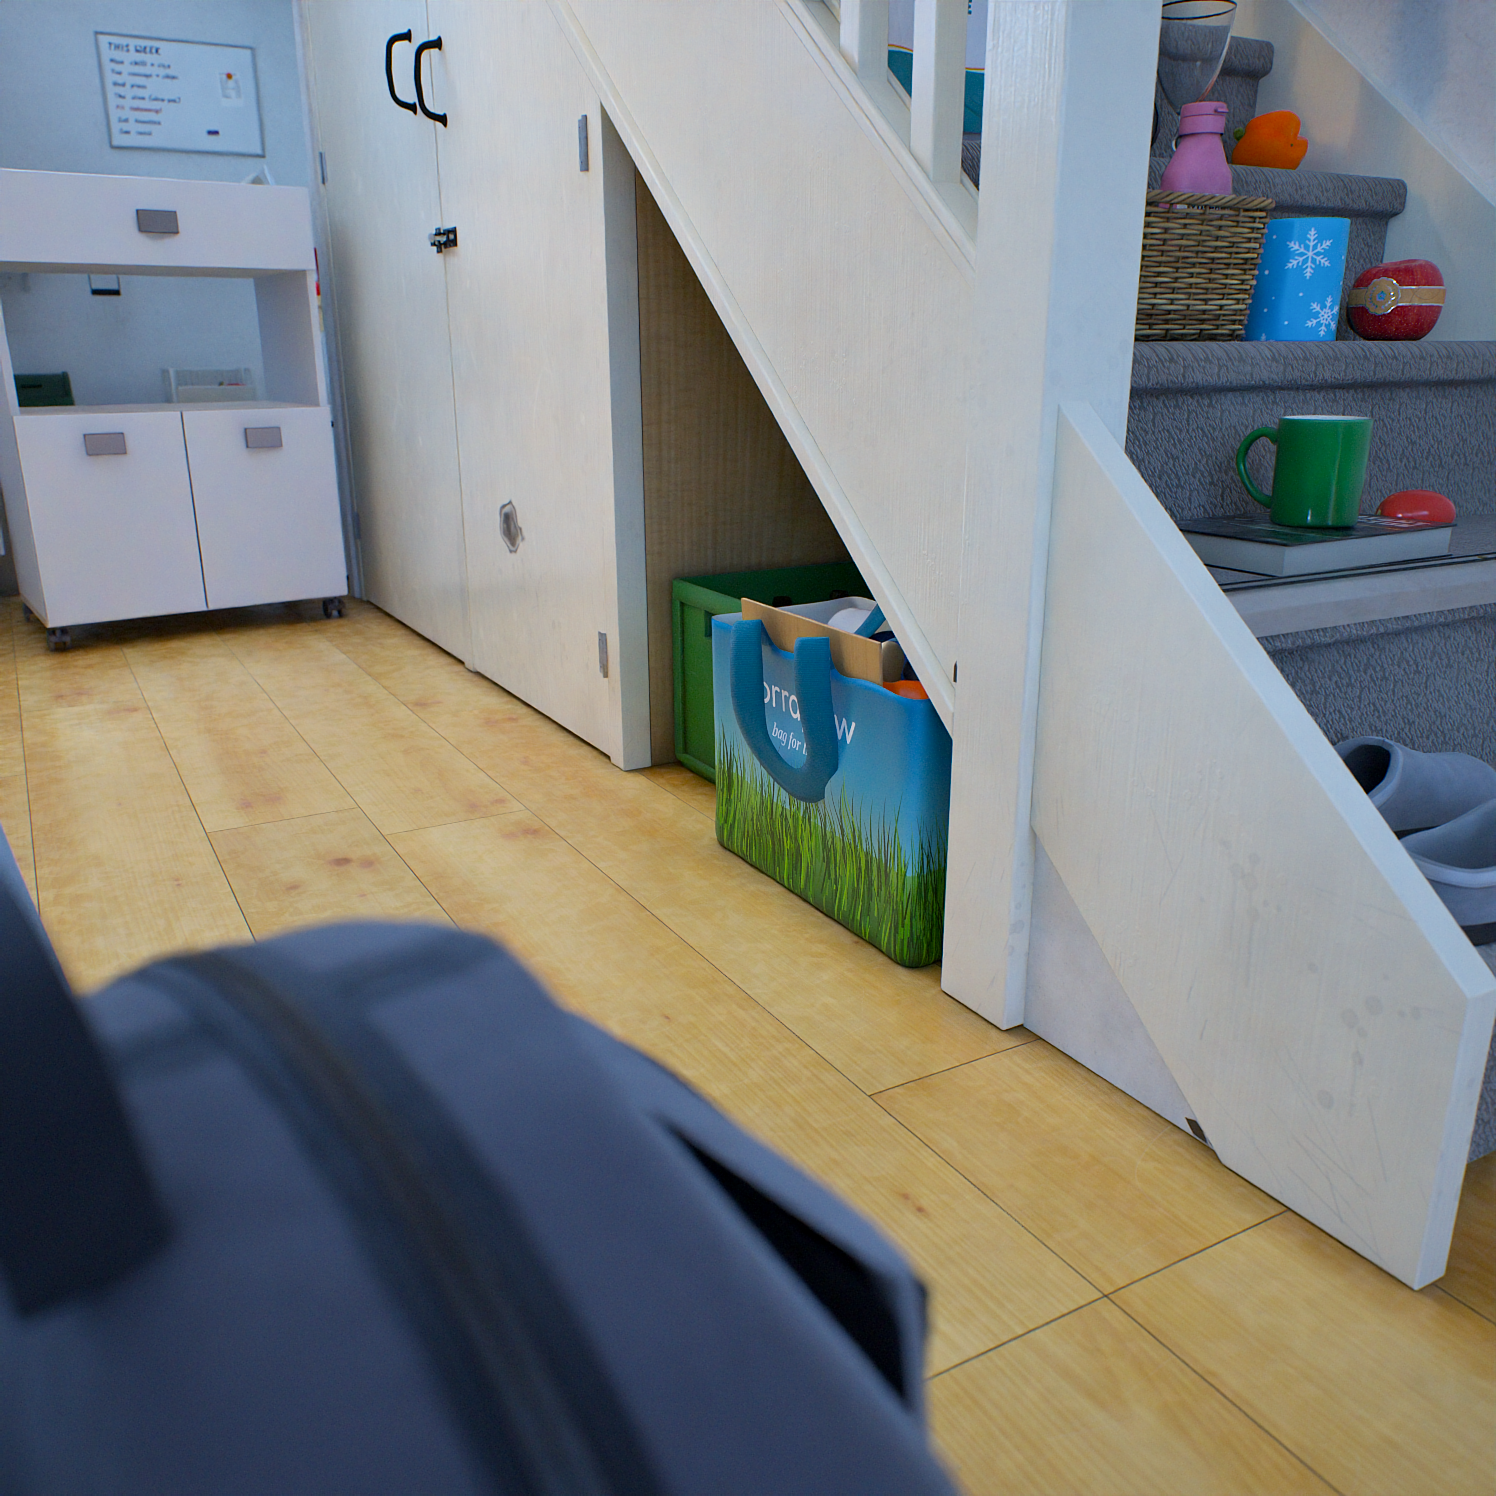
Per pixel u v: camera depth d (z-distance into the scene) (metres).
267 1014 0.234
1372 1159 0.826
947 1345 0.773
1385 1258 0.829
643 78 1.456
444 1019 0.240
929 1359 0.762
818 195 1.195
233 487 2.652
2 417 2.523
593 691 1.881
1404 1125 0.801
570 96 1.637
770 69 1.232
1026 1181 0.924
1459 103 1.544
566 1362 0.191
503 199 1.893
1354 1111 0.832
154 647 2.606
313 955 0.266
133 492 2.548
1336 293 1.342
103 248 2.415
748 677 1.338
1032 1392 0.738
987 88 0.961
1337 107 1.647
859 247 1.152
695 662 1.755
